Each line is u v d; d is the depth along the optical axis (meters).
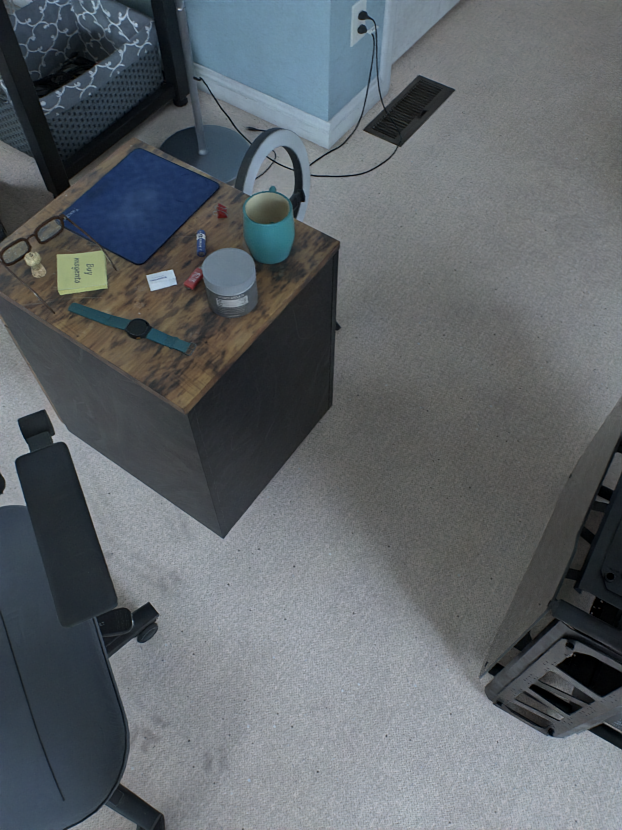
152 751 1.356
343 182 2.144
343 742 1.361
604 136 2.240
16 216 2.083
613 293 1.917
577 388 1.764
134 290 1.175
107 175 1.311
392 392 1.762
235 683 1.417
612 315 1.879
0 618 1.016
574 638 0.969
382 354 1.821
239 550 1.558
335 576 1.526
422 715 1.384
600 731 1.281
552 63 2.433
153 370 1.094
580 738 1.361
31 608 1.015
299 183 1.781
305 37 1.982
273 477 1.647
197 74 2.332
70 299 1.166
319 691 1.408
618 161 2.181
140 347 1.116
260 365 1.213
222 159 2.147
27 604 1.018
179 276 1.190
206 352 1.110
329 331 1.408
